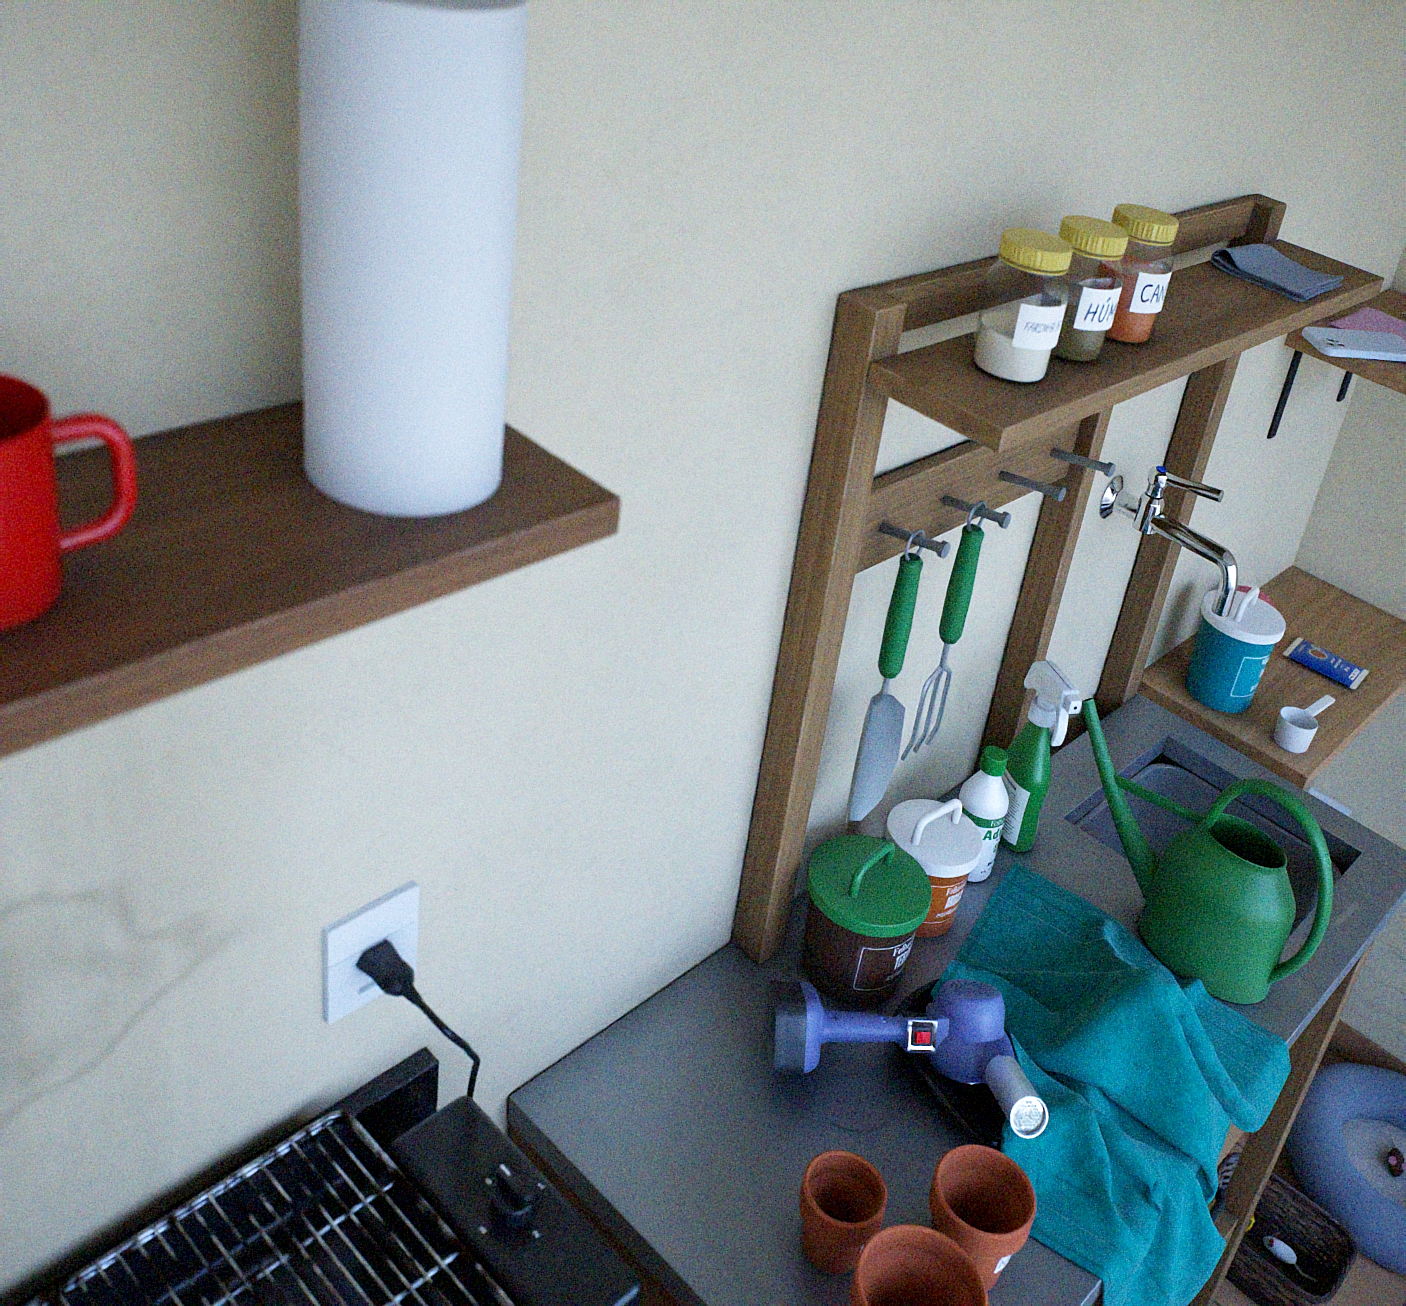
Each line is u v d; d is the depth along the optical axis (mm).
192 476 753
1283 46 1699
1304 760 2110
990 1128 1398
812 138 1111
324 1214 1034
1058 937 1647
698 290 1082
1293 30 1702
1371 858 1880
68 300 721
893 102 1170
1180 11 1473
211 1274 984
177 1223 1010
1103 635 2055
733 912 1539
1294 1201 2547
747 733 1407
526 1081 1360
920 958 1584
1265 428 2225
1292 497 2488
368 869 1067
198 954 972
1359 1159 2598
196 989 984
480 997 1245
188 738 891
